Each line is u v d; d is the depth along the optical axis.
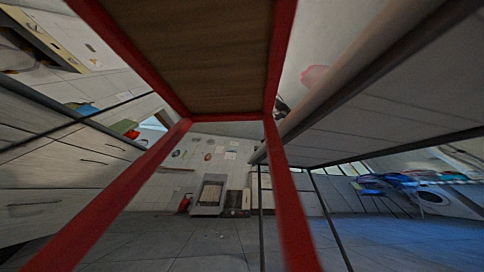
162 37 0.157
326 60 1.116
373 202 2.212
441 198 2.012
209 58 0.180
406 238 0.878
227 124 2.319
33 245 0.569
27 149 0.403
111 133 0.646
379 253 0.637
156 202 1.476
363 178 2.404
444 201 1.971
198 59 0.182
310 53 1.065
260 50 0.167
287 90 1.470
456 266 0.548
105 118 0.968
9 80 0.336
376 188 2.531
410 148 0.349
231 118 0.298
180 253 0.556
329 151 0.448
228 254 0.566
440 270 0.513
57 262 0.098
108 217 0.132
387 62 0.124
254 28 0.144
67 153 0.504
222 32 0.149
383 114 0.232
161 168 1.816
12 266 0.427
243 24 0.141
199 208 1.219
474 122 0.240
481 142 1.031
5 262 0.447
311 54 1.073
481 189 1.733
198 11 0.132
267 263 0.509
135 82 1.162
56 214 0.511
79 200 0.583
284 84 1.388
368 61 0.140
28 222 0.439
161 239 0.690
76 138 0.522
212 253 0.568
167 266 0.463
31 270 0.092
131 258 0.502
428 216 1.896
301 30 0.915
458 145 1.131
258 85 0.223
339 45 0.998
